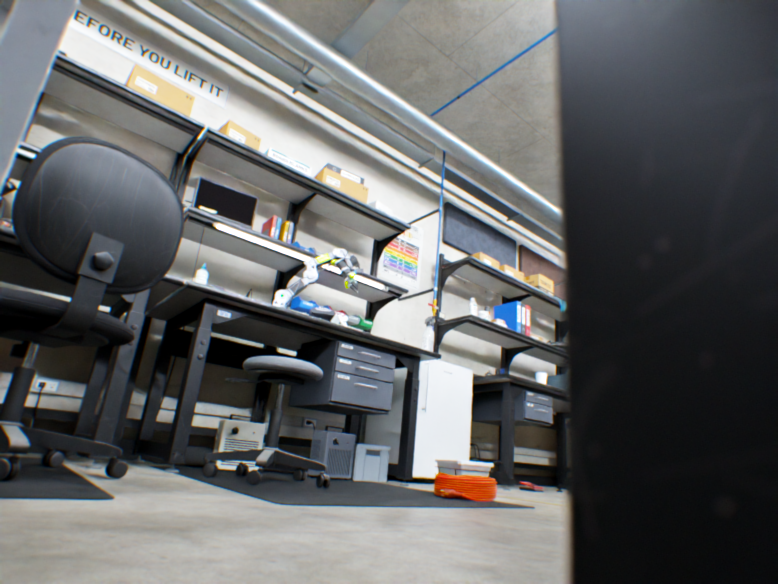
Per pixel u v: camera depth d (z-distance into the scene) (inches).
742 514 3.12
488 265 158.99
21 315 49.23
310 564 23.32
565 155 5.12
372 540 31.73
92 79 90.75
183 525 30.38
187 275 113.06
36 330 51.20
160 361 96.83
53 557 20.14
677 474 3.48
